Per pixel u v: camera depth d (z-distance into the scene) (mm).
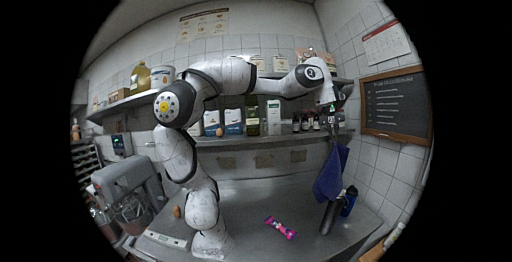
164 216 473
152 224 386
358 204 488
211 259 308
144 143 852
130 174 539
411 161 223
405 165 256
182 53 770
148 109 815
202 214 249
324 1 564
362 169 573
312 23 770
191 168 304
